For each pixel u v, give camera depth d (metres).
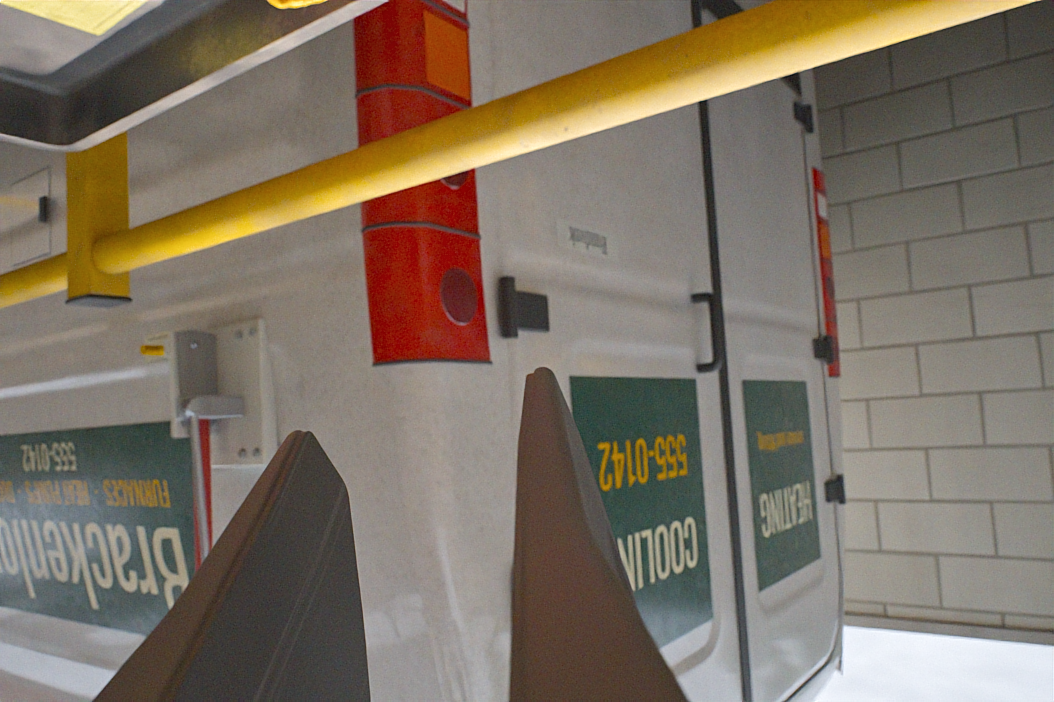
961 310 3.090
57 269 0.957
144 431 1.456
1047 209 2.937
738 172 2.058
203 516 1.127
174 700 0.076
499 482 1.172
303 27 0.586
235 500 1.318
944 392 3.117
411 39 1.105
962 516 3.067
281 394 1.228
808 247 2.482
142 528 1.496
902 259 3.218
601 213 1.478
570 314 1.363
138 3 0.643
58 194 1.628
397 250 1.074
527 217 1.287
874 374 3.265
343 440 1.143
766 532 2.002
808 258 2.471
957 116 3.118
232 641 0.084
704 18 1.968
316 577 0.100
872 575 3.248
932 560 3.121
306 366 1.180
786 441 2.179
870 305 3.283
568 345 1.349
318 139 1.163
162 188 1.402
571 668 0.062
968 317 3.075
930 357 3.148
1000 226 3.023
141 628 1.568
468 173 1.170
